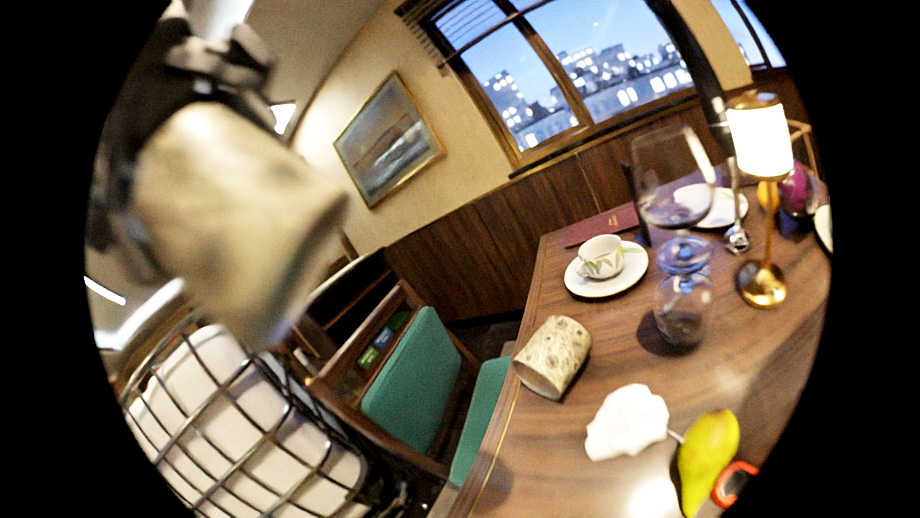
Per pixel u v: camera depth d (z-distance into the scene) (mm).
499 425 235
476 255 1471
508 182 1171
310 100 1444
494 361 713
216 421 267
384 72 1132
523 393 265
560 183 1062
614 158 886
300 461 405
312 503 339
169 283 1603
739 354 88
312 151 1689
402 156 1355
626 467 101
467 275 1577
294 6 509
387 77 1118
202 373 303
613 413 148
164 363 211
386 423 354
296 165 60
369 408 339
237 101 62
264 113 68
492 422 244
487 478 168
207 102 51
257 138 54
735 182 146
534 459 168
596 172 957
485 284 1550
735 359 90
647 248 354
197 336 355
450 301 1769
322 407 1027
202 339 359
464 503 143
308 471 404
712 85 105
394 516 515
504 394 280
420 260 1695
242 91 57
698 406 95
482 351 1474
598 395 197
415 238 1616
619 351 230
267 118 70
